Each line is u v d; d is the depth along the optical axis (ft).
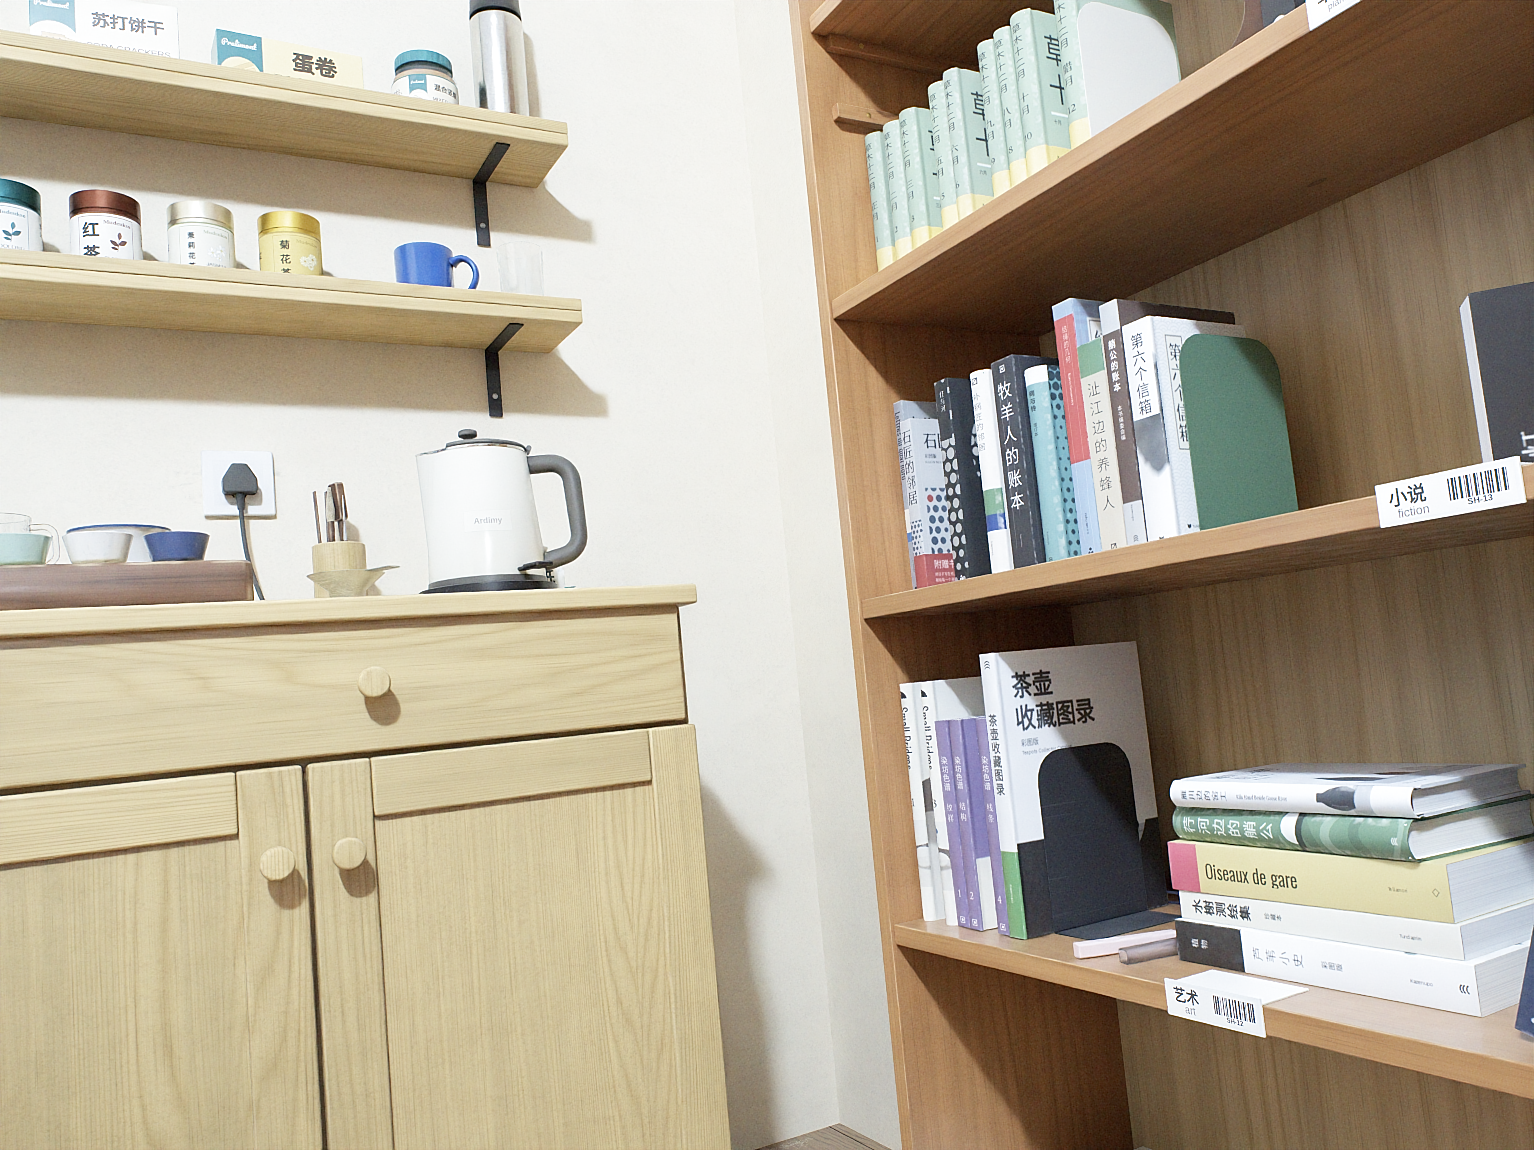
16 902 3.411
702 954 4.401
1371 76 2.684
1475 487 2.187
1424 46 2.569
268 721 3.783
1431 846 2.581
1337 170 3.205
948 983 3.976
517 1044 4.052
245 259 5.201
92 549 3.750
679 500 6.093
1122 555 2.963
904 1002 3.882
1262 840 2.891
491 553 4.619
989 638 4.251
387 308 4.994
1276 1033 2.616
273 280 4.775
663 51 6.392
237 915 3.684
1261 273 3.678
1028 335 4.518
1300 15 2.476
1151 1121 4.196
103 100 4.748
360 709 3.925
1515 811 2.720
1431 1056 2.307
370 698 3.945
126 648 3.615
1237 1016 2.696
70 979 3.451
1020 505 3.557
